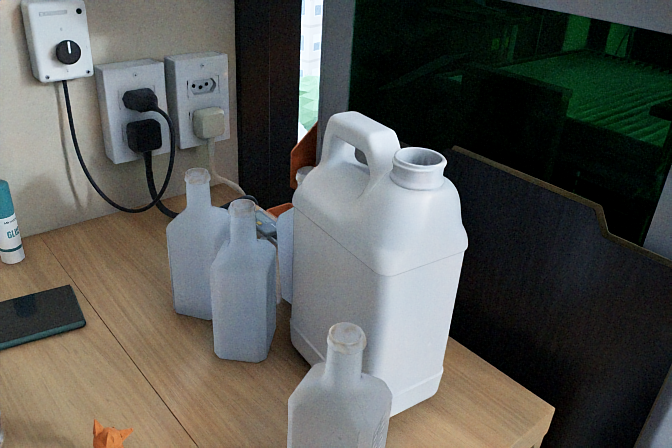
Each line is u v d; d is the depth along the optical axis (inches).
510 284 22.00
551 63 31.08
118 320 23.13
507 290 22.19
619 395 19.63
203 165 33.36
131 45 27.86
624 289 18.53
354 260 16.74
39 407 18.99
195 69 29.13
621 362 19.26
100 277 25.60
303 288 19.93
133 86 27.39
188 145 30.63
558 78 28.43
